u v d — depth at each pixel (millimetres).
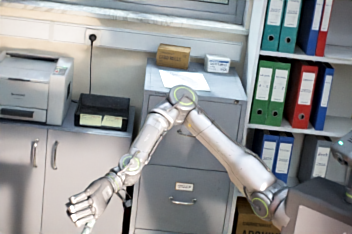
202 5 3857
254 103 3537
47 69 3517
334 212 2060
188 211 3382
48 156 3409
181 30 3745
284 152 3619
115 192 2129
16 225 3514
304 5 3622
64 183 3453
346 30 3733
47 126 3389
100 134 3383
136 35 3706
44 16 3705
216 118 3247
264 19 3457
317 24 3429
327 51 3577
